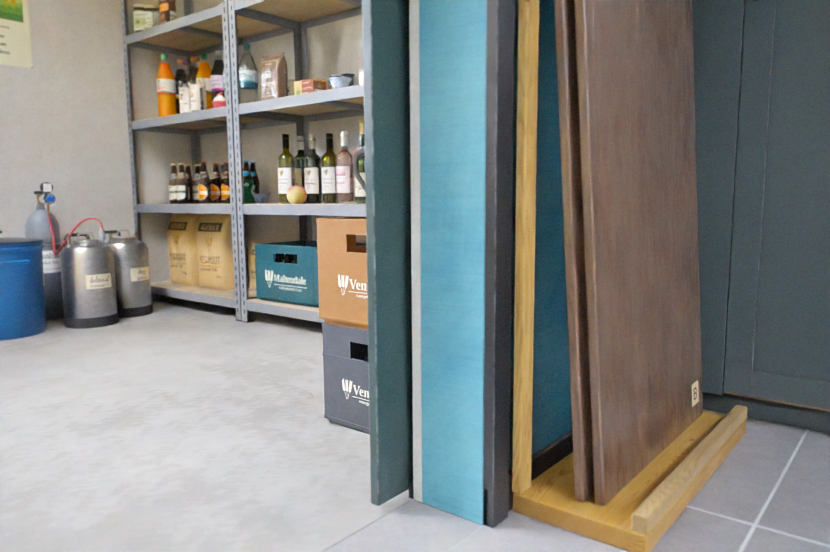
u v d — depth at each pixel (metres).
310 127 3.055
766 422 1.552
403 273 1.123
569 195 1.033
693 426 1.431
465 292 1.049
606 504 1.073
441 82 1.035
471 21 0.988
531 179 1.053
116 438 1.483
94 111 3.205
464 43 1.000
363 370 1.473
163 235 3.542
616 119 1.093
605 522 1.014
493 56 0.970
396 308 1.116
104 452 1.402
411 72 1.071
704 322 1.570
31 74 2.973
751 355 1.511
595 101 1.026
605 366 1.062
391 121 1.069
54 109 3.061
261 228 3.371
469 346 1.055
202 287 3.276
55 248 2.892
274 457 1.367
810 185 1.407
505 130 1.000
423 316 1.110
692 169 1.432
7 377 2.003
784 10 1.403
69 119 3.116
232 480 1.257
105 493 1.206
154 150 3.464
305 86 2.592
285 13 2.848
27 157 2.986
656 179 1.249
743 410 1.448
